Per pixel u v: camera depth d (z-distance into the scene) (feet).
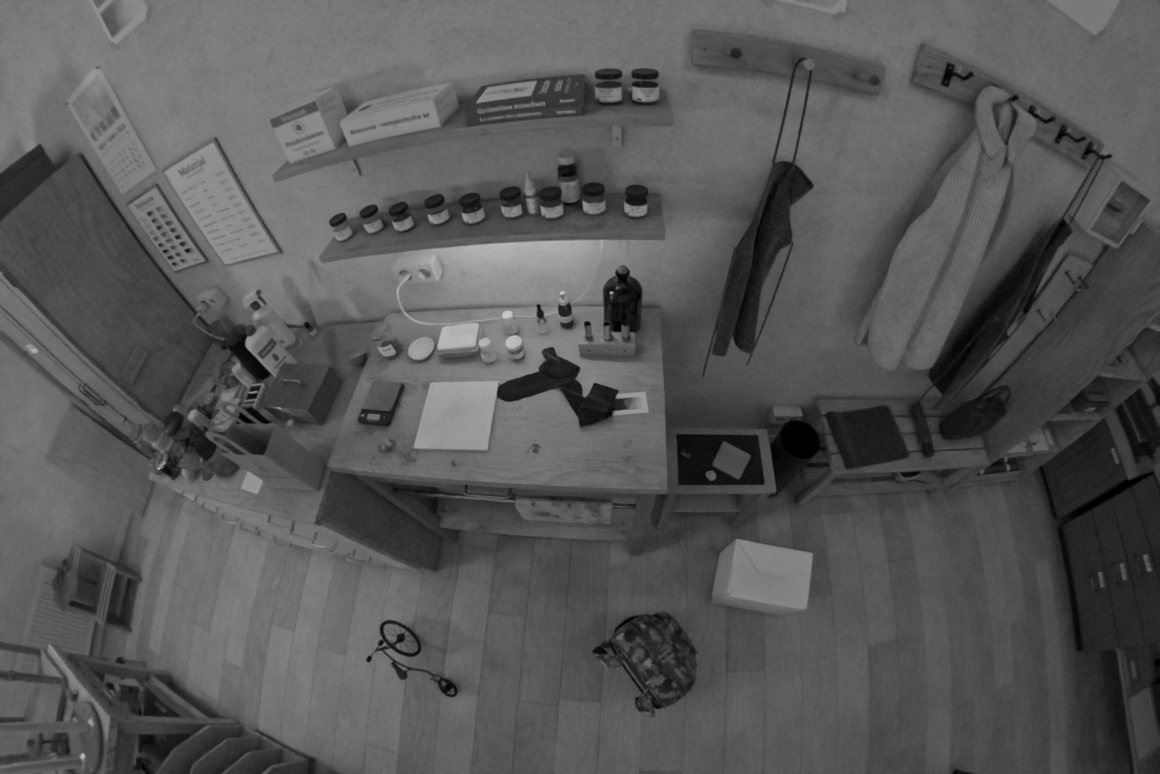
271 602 5.130
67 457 4.125
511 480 3.039
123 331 2.965
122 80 1.417
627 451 3.108
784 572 4.321
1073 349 2.721
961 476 4.643
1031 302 2.737
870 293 3.476
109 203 2.383
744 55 1.906
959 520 5.060
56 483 3.829
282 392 3.492
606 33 1.941
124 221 2.720
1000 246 2.610
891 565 4.907
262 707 4.128
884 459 4.405
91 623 3.866
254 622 4.916
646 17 1.830
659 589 5.166
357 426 3.391
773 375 4.756
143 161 2.182
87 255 2.242
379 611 5.128
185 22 1.293
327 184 2.854
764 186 2.752
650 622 3.827
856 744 3.590
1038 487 5.006
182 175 2.450
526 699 4.459
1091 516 3.510
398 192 2.975
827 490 5.278
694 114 2.357
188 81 1.723
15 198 1.207
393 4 1.697
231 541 5.699
